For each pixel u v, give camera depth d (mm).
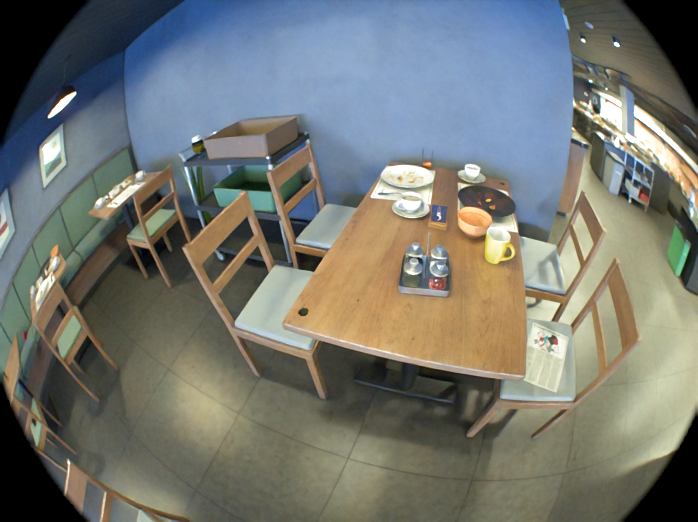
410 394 1378
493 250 948
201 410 1318
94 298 1982
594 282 1830
